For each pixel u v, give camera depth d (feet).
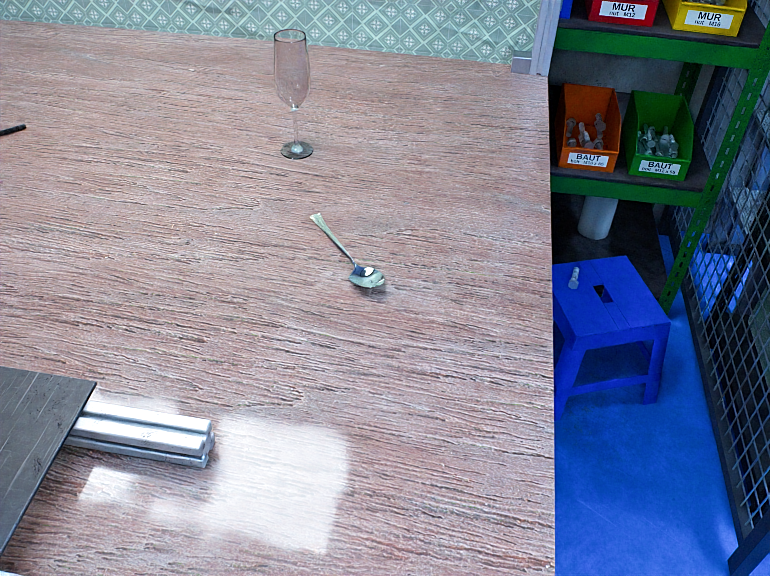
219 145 4.165
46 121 4.317
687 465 5.947
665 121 6.497
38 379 2.675
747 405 5.936
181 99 4.548
